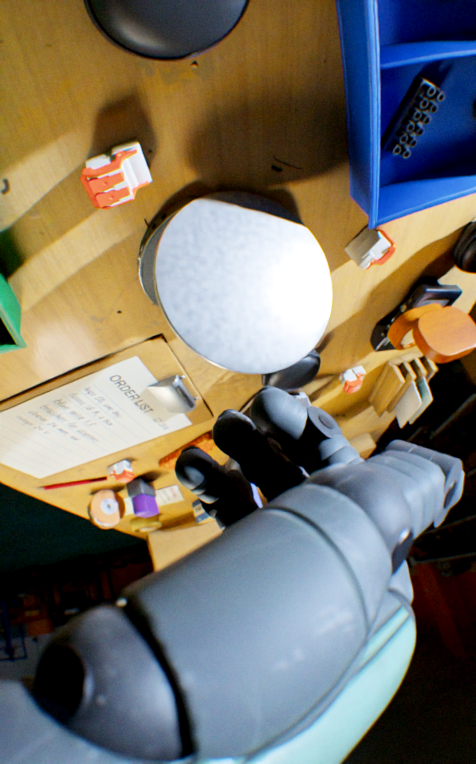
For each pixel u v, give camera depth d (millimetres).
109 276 284
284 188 263
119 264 277
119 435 509
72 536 4380
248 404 546
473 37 165
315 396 618
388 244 315
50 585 5999
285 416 138
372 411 794
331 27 165
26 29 124
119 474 591
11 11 114
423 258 385
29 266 248
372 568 58
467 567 3126
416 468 89
